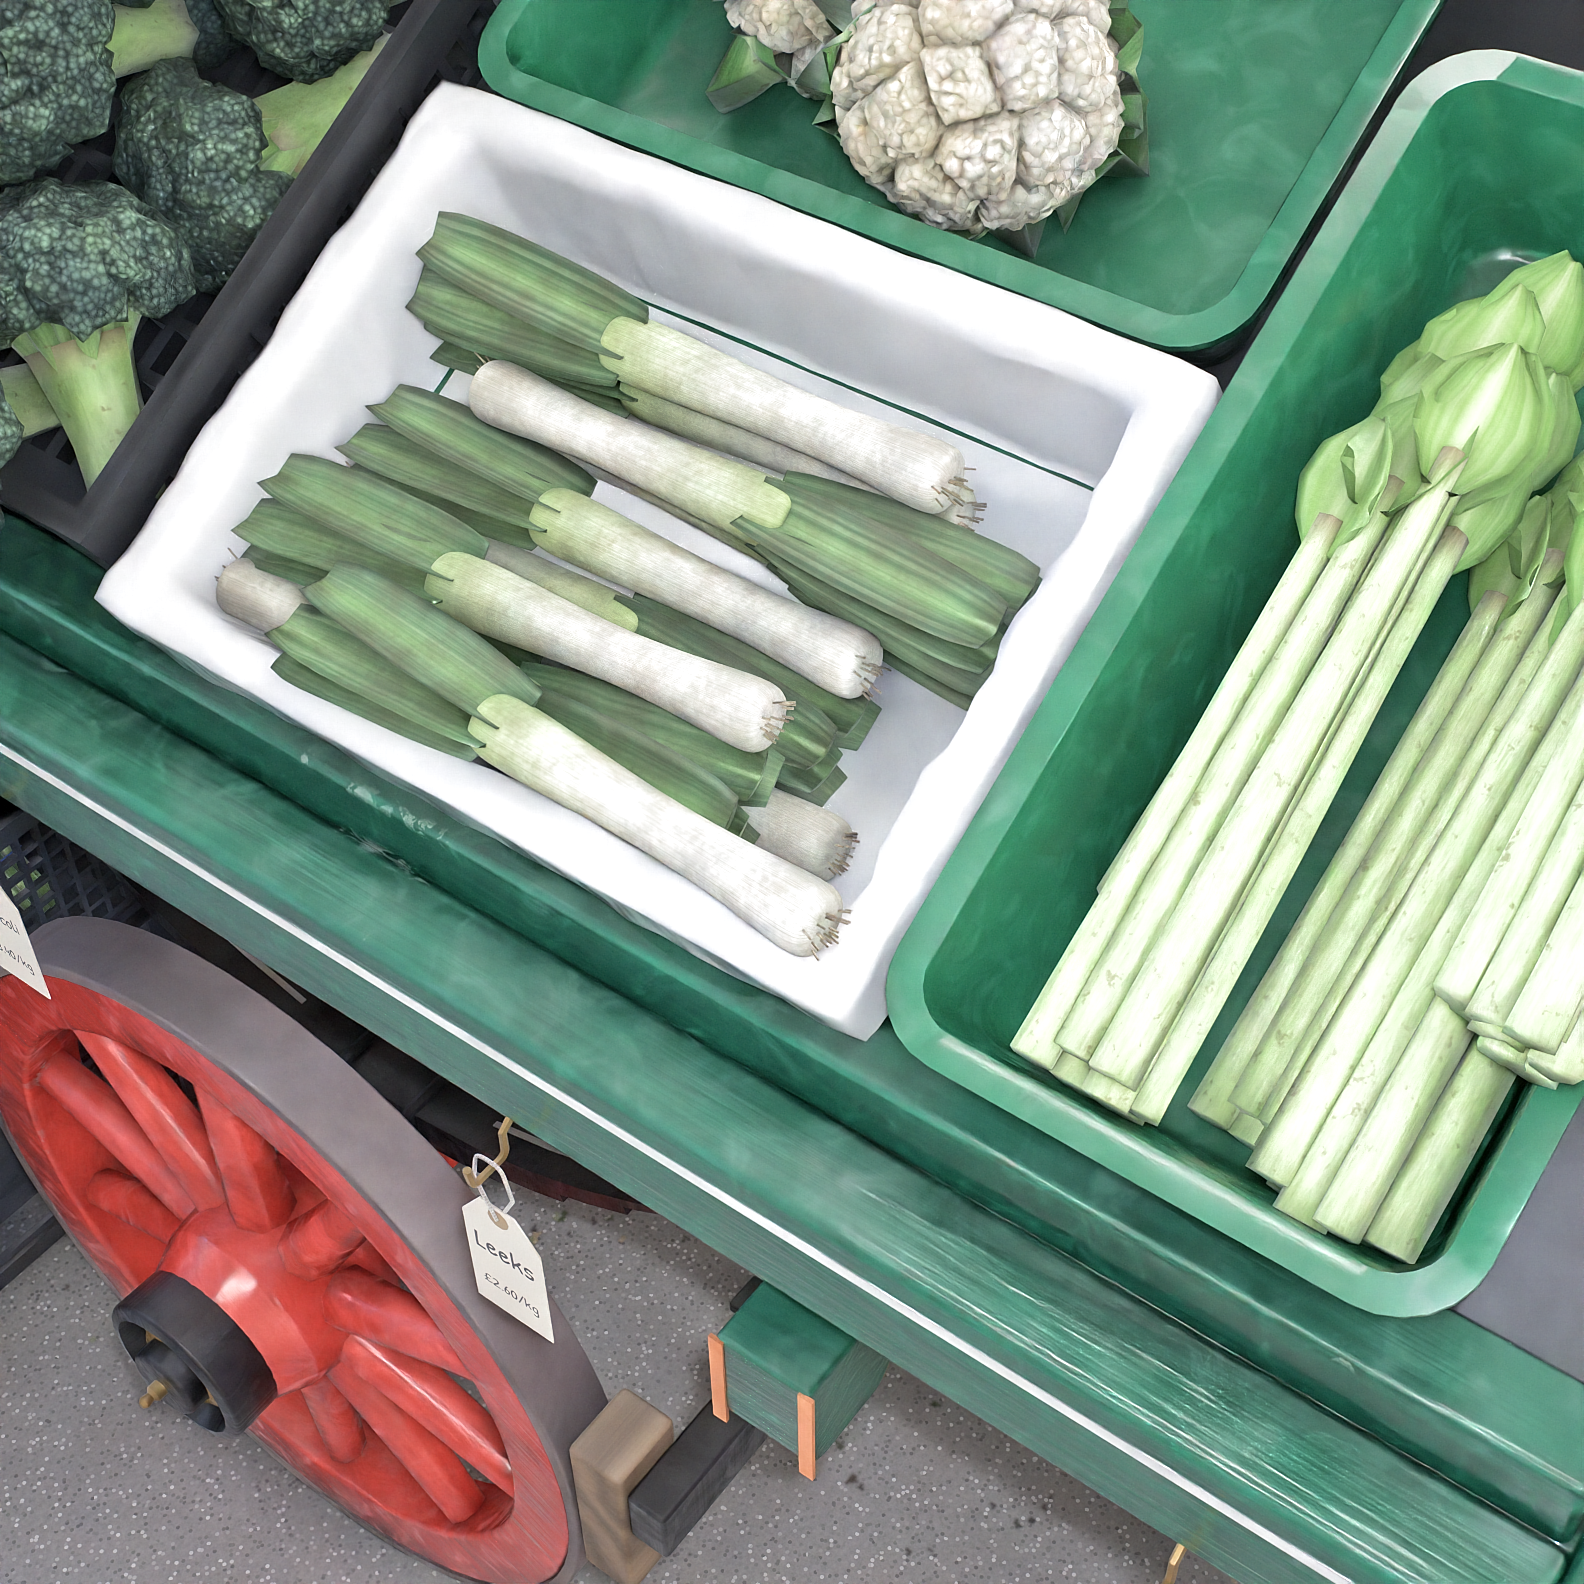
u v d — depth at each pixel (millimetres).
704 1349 1645
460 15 1054
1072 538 959
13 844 1505
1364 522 824
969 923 835
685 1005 901
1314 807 814
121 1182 1503
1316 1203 767
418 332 1066
